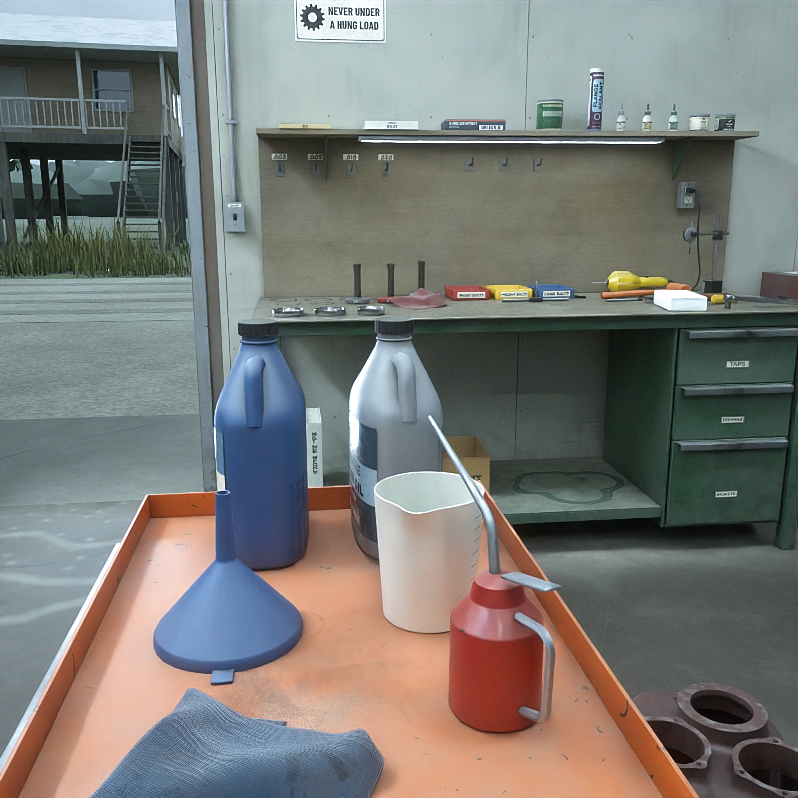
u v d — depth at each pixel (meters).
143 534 1.113
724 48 3.385
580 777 0.636
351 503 1.107
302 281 3.362
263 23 3.154
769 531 3.278
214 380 3.424
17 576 2.895
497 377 3.571
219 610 0.801
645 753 0.643
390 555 0.843
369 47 3.218
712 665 2.319
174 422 4.993
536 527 3.318
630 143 3.403
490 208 3.390
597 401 3.650
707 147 3.445
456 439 3.381
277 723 0.699
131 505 3.582
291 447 0.981
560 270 3.482
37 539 3.219
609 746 0.673
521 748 0.670
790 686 2.220
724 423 2.970
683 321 2.868
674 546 3.131
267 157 3.241
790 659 2.352
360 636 0.845
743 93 3.434
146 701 0.736
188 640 0.792
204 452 3.473
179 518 1.170
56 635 2.493
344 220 3.329
